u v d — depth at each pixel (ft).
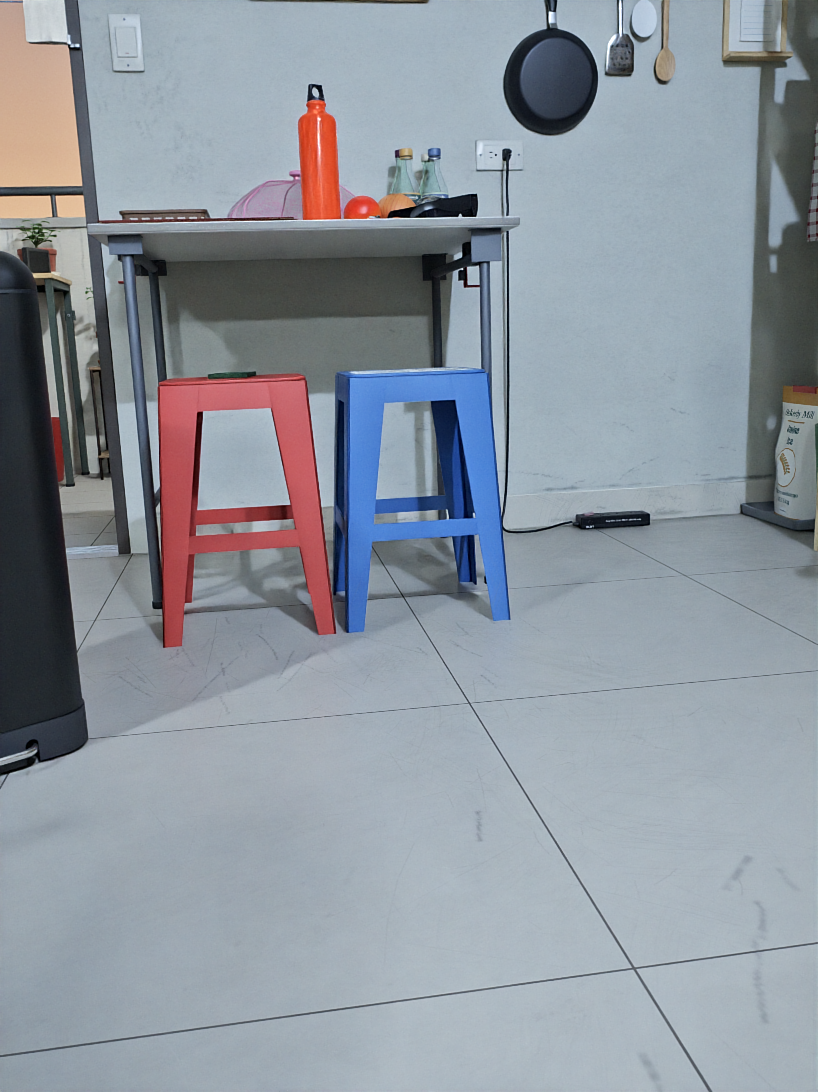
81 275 13.068
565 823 3.323
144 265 6.804
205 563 7.575
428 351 8.119
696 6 7.916
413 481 8.316
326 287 7.886
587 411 8.440
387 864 3.104
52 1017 2.444
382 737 4.105
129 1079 2.226
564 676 4.762
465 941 2.691
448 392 5.515
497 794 3.553
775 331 8.570
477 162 7.857
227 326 7.823
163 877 3.075
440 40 7.655
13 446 3.731
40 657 3.910
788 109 8.201
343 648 5.328
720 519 8.584
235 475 8.066
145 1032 2.378
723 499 8.776
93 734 4.252
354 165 7.736
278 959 2.642
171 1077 2.227
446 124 7.786
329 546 8.044
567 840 3.211
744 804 3.410
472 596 6.310
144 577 7.179
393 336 8.049
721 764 3.732
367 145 7.722
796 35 8.090
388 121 7.712
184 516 5.378
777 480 8.501
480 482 5.615
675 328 8.419
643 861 3.066
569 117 7.779
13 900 2.976
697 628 5.454
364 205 6.557
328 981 2.543
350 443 5.466
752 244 8.382
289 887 2.992
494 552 5.686
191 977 2.580
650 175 8.126
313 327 7.932
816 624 5.447
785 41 8.051
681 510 8.733
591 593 6.277
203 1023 2.402
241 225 5.796
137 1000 2.496
